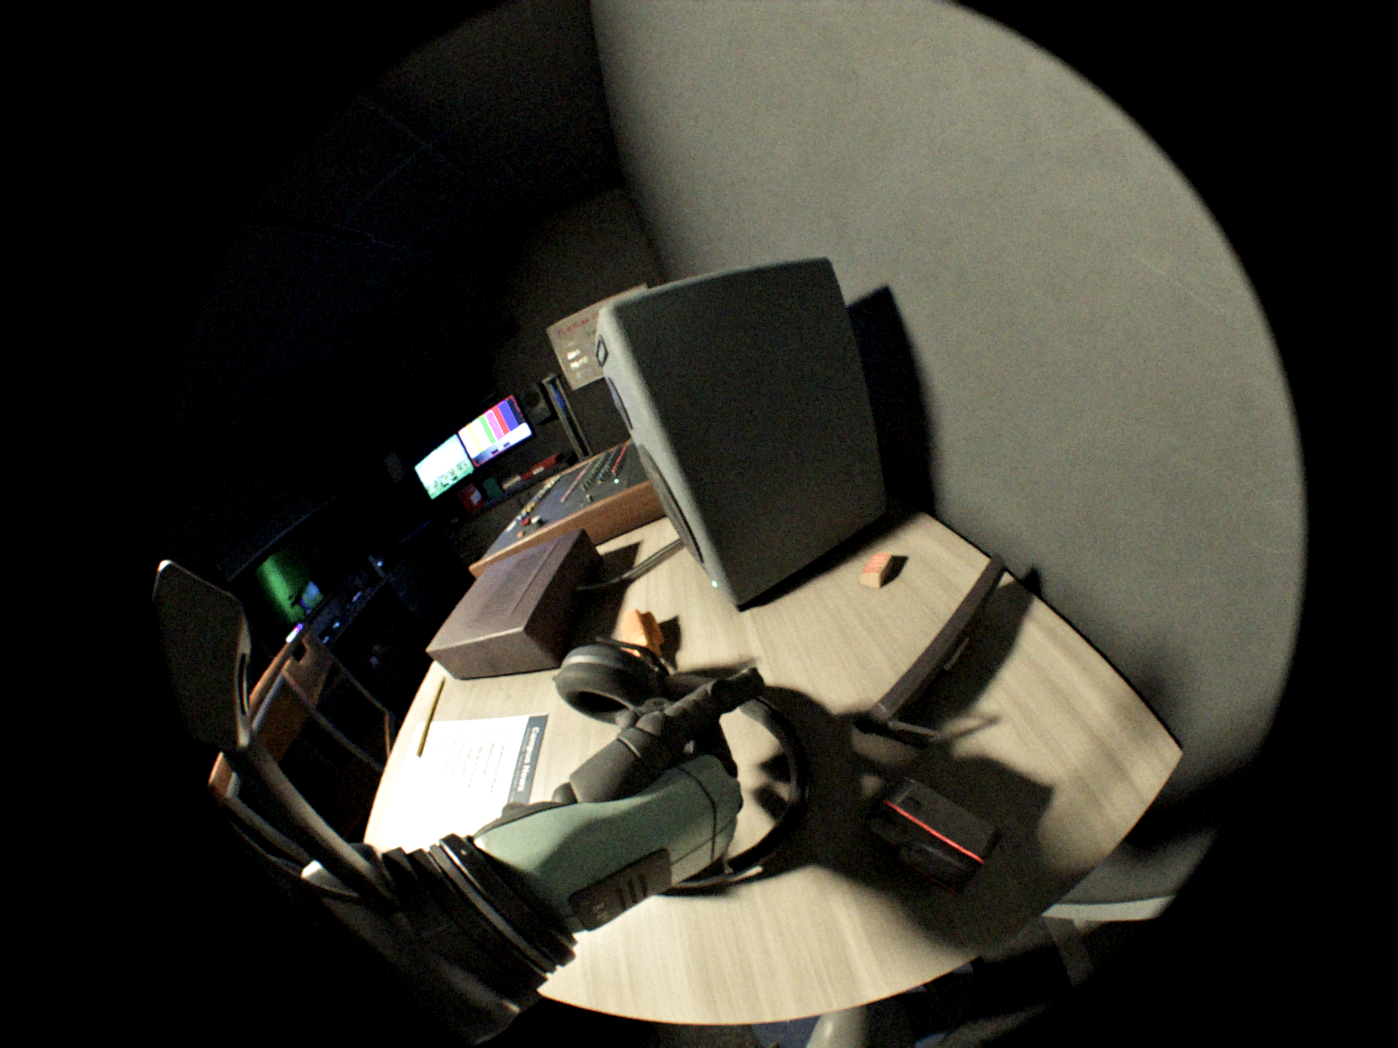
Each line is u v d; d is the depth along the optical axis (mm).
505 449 2131
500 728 267
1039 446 167
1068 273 77
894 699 138
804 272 214
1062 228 59
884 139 111
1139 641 94
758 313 216
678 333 201
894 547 319
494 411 1981
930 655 149
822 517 310
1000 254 114
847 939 68
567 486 825
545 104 398
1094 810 54
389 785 191
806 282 218
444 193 614
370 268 685
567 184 1153
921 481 353
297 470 1272
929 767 142
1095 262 54
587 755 225
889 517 363
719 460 248
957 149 74
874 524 356
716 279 194
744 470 260
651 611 370
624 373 205
